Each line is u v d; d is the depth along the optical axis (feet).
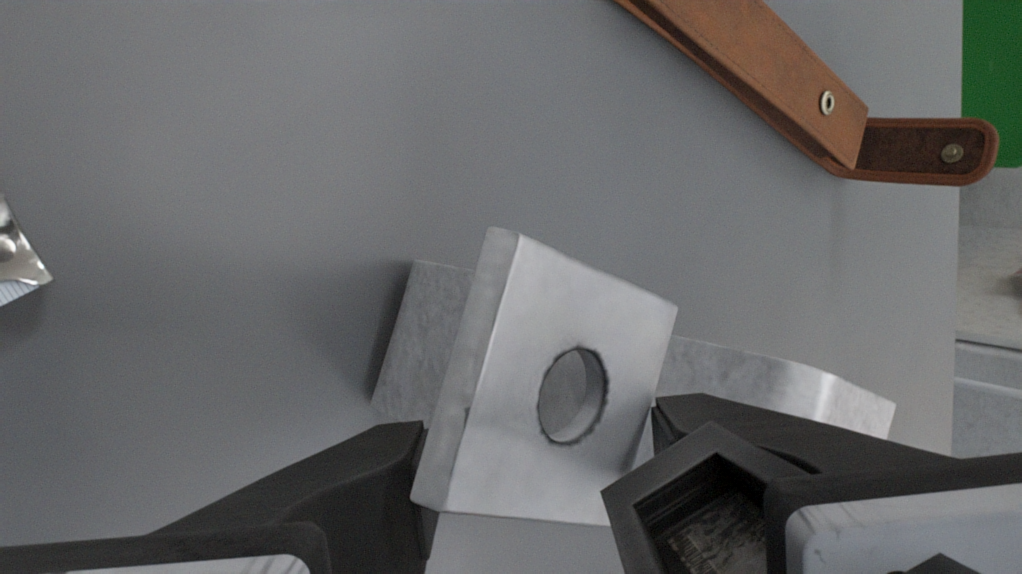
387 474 0.365
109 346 0.532
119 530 0.552
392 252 0.672
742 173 1.003
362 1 0.621
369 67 0.633
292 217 0.607
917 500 0.197
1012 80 2.455
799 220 1.113
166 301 0.553
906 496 0.200
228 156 0.568
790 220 1.097
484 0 0.699
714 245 0.983
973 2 2.457
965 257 4.693
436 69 0.676
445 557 0.758
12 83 0.473
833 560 0.190
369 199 0.650
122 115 0.517
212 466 0.592
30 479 0.510
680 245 0.937
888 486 0.207
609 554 0.928
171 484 0.572
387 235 0.666
